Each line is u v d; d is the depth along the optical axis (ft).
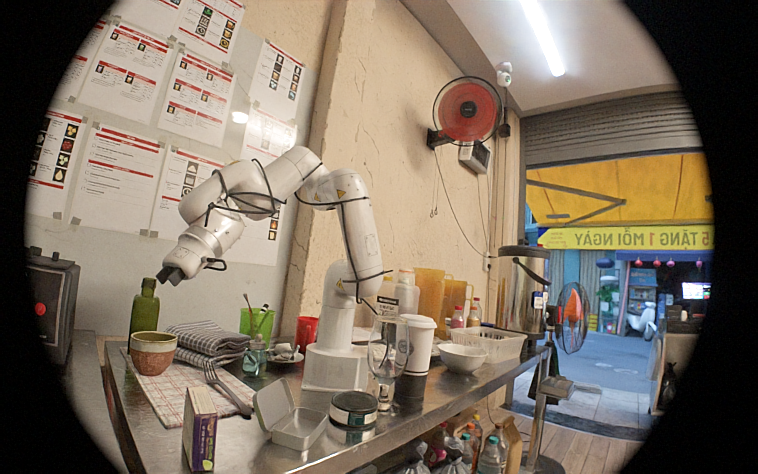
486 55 6.995
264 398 1.440
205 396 1.174
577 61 6.570
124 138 2.663
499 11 5.656
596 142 8.293
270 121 3.858
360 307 5.063
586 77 7.036
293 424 1.498
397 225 5.842
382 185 5.524
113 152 2.596
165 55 2.900
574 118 8.856
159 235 2.915
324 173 2.175
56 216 2.241
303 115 4.246
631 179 9.473
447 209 7.310
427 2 5.985
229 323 3.444
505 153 8.985
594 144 8.326
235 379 1.957
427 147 6.679
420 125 6.486
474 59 7.524
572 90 7.660
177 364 2.031
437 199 6.967
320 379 2.034
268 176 1.927
